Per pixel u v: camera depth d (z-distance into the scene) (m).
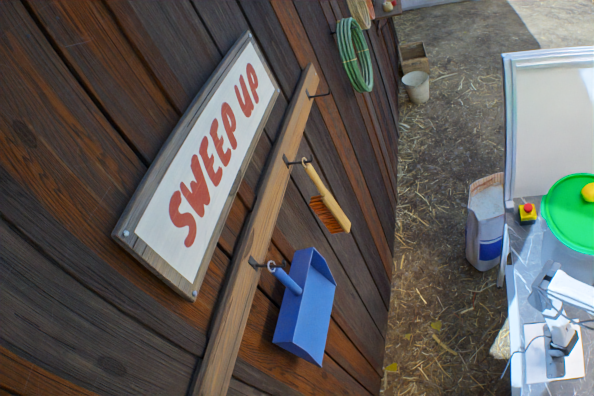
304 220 1.123
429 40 4.206
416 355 1.930
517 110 1.120
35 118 0.373
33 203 0.360
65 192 0.414
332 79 1.529
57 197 0.402
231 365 0.646
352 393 1.405
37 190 0.374
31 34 0.357
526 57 0.929
